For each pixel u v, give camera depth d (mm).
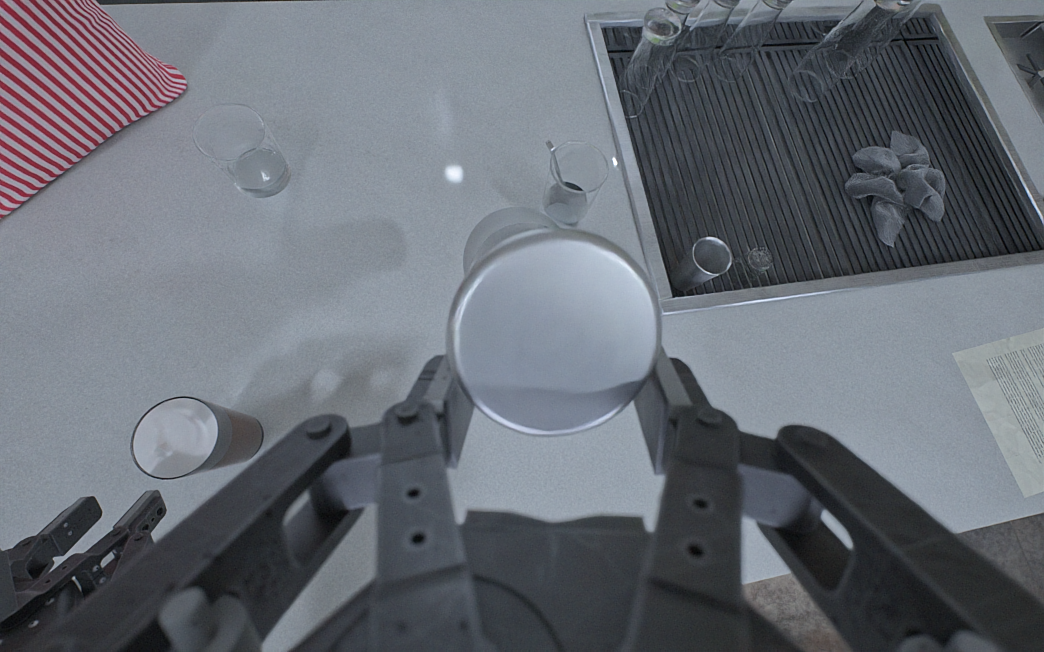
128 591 61
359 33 686
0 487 471
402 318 569
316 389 534
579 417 115
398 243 597
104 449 492
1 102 455
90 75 508
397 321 567
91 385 508
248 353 537
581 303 106
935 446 600
